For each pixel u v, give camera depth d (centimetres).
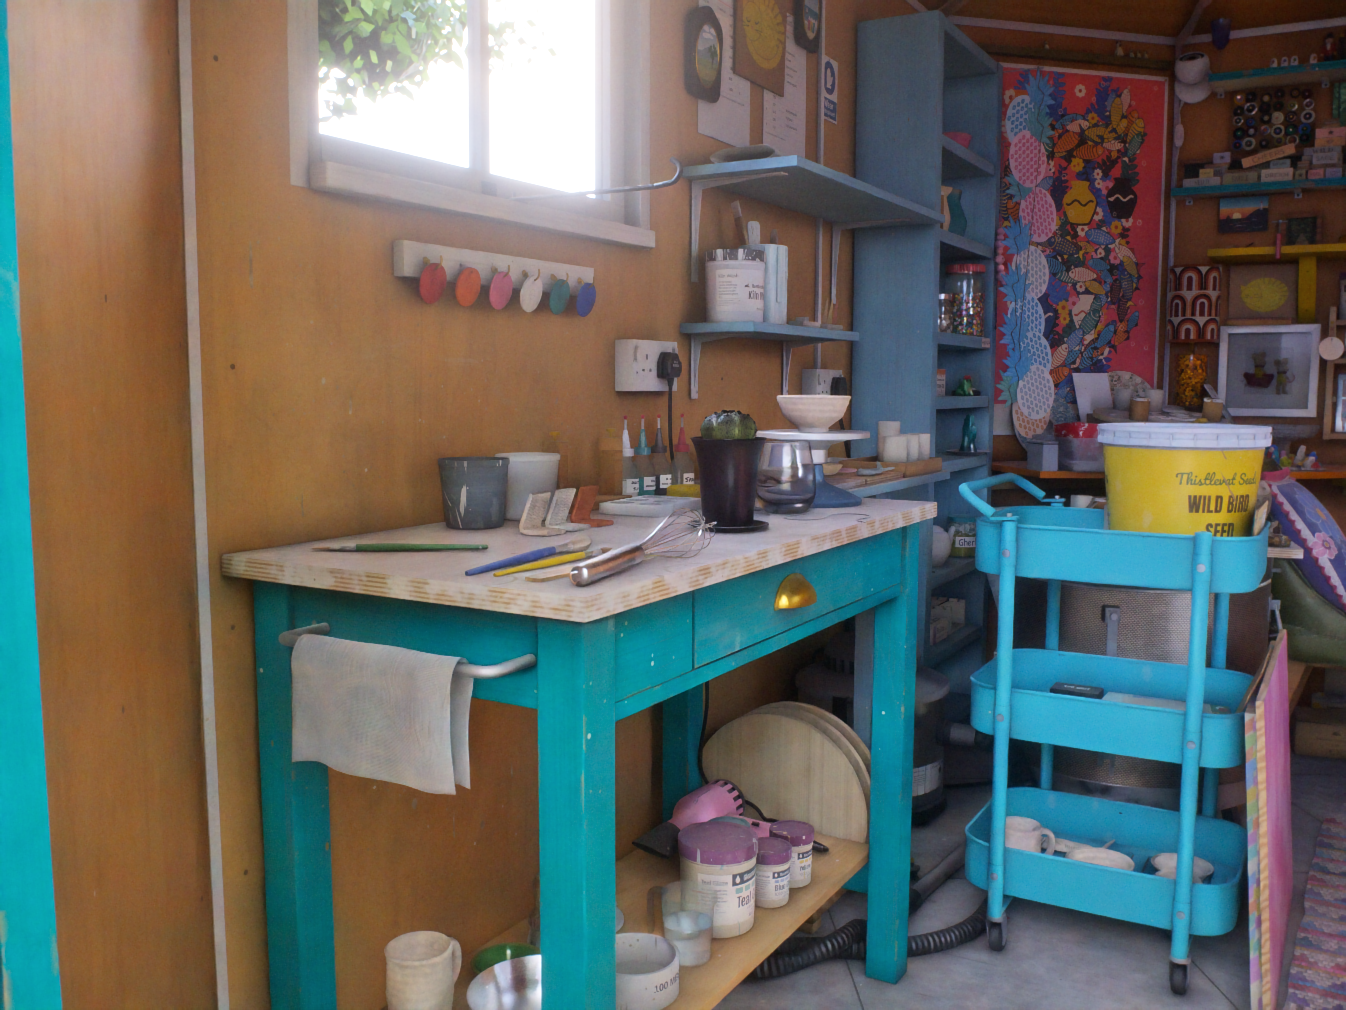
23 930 44.9
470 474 150.9
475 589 111.1
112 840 84.7
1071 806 226.9
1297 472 302.1
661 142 205.5
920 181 272.7
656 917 170.2
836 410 182.3
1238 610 233.1
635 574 117.1
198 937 122.5
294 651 118.2
